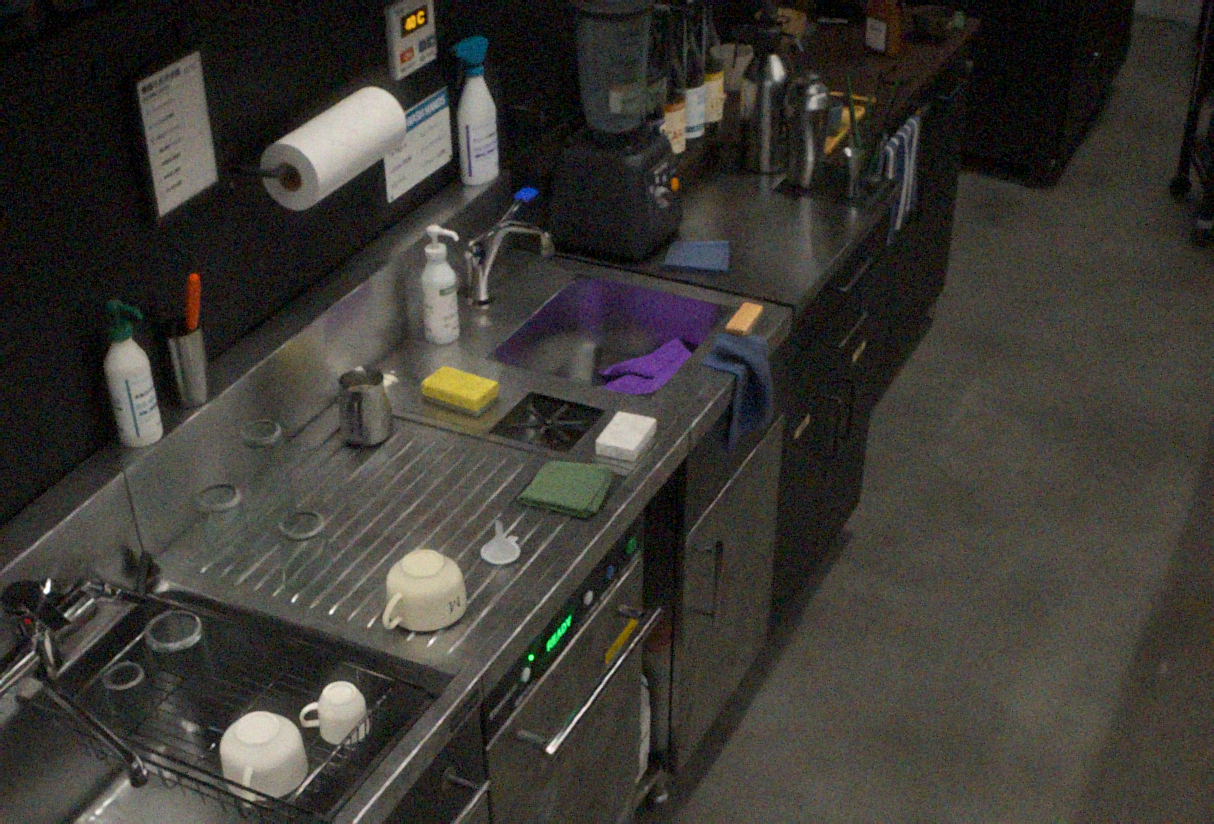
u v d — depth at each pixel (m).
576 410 2.408
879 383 4.018
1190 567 3.414
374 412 2.301
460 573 2.016
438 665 1.962
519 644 2.021
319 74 2.240
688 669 2.689
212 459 2.209
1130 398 3.936
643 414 2.363
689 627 2.624
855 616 3.333
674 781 3.000
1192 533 3.505
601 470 2.230
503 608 2.044
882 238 3.018
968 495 3.640
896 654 3.238
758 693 3.170
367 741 2.093
